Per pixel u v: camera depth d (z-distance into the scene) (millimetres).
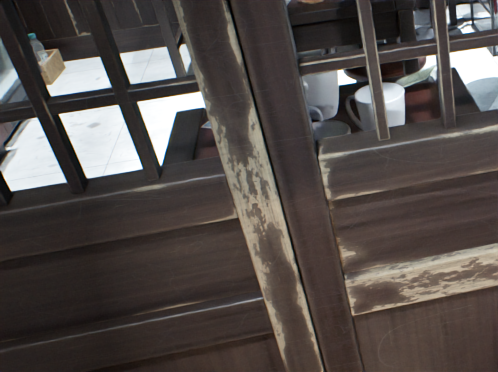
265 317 890
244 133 743
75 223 761
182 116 1458
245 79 713
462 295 967
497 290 977
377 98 777
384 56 754
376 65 756
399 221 876
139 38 3969
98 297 836
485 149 829
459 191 872
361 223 865
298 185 792
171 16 3945
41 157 2981
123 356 872
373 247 889
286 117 744
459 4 4281
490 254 918
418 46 757
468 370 1051
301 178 788
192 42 680
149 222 781
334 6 2005
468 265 920
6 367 841
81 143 3065
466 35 772
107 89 718
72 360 858
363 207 853
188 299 867
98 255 806
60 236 765
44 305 826
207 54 690
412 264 907
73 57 3944
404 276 905
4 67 3420
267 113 737
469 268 923
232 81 710
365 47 742
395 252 901
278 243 827
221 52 692
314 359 939
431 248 910
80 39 3901
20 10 3754
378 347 984
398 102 1216
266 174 775
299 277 863
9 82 3312
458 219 895
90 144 3050
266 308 883
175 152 1325
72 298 829
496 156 838
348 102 1278
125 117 724
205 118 1443
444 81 784
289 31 699
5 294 806
